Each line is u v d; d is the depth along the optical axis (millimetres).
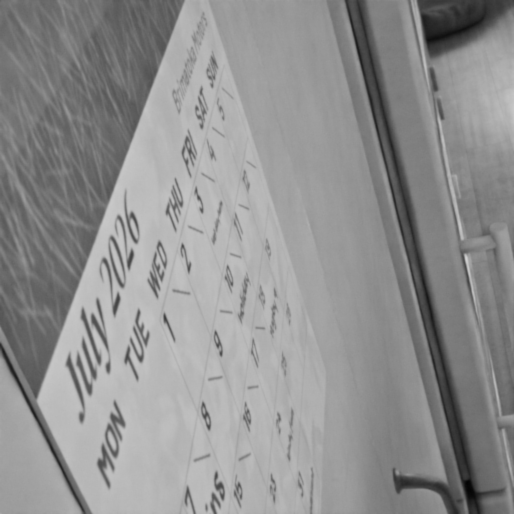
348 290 796
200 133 429
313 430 540
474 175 3490
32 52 270
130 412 290
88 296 276
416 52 1157
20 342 231
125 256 311
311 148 749
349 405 692
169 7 419
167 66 399
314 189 725
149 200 345
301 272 611
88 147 297
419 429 1145
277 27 701
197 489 334
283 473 458
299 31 806
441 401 1421
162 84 387
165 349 331
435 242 1282
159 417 313
